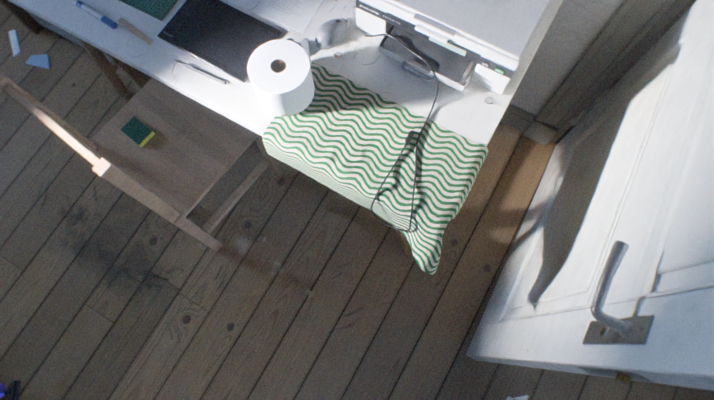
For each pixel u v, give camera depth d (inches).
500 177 73.59
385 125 44.68
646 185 34.61
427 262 43.80
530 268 55.42
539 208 64.71
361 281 69.27
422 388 64.74
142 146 57.05
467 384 64.76
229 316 68.19
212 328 67.74
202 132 57.51
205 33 47.84
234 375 65.77
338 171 43.34
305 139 44.35
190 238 71.77
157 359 66.63
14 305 69.32
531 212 68.44
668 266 27.02
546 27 47.58
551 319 40.23
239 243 71.37
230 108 45.63
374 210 46.10
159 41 48.10
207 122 57.90
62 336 67.84
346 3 48.97
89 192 74.35
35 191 74.60
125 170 56.24
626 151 42.84
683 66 38.58
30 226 72.89
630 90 50.15
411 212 41.95
